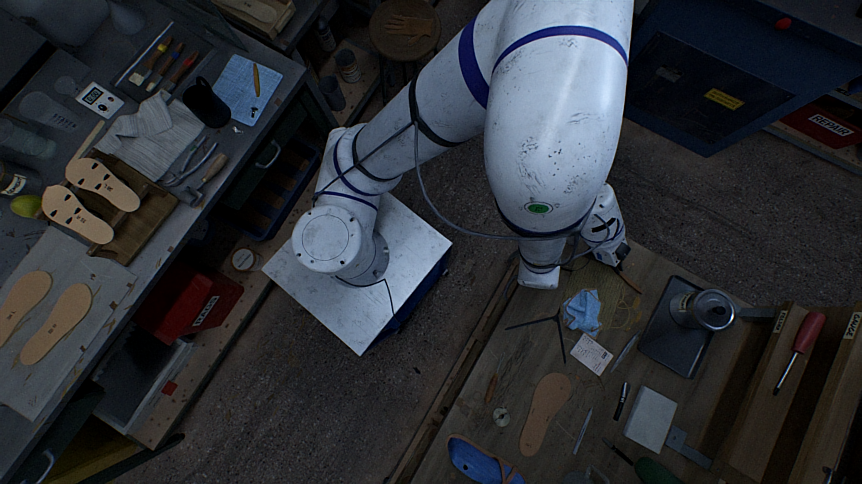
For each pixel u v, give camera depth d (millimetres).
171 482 1692
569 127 238
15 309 944
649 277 993
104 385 1514
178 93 1054
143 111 1030
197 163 1009
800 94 1413
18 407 904
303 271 987
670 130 1915
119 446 1590
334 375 1773
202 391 1765
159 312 1330
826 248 1870
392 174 639
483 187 1946
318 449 1712
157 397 1534
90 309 947
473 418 930
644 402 916
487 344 964
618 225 748
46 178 1017
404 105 469
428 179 1956
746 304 978
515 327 970
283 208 1600
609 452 913
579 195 271
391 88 2059
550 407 931
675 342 959
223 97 1057
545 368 952
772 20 1193
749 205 1915
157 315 1328
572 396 938
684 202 1921
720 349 957
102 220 906
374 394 1755
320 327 1816
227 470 1699
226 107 1024
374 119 573
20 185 965
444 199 1935
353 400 1751
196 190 983
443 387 1570
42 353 923
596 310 951
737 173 1949
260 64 1079
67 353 927
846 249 1869
